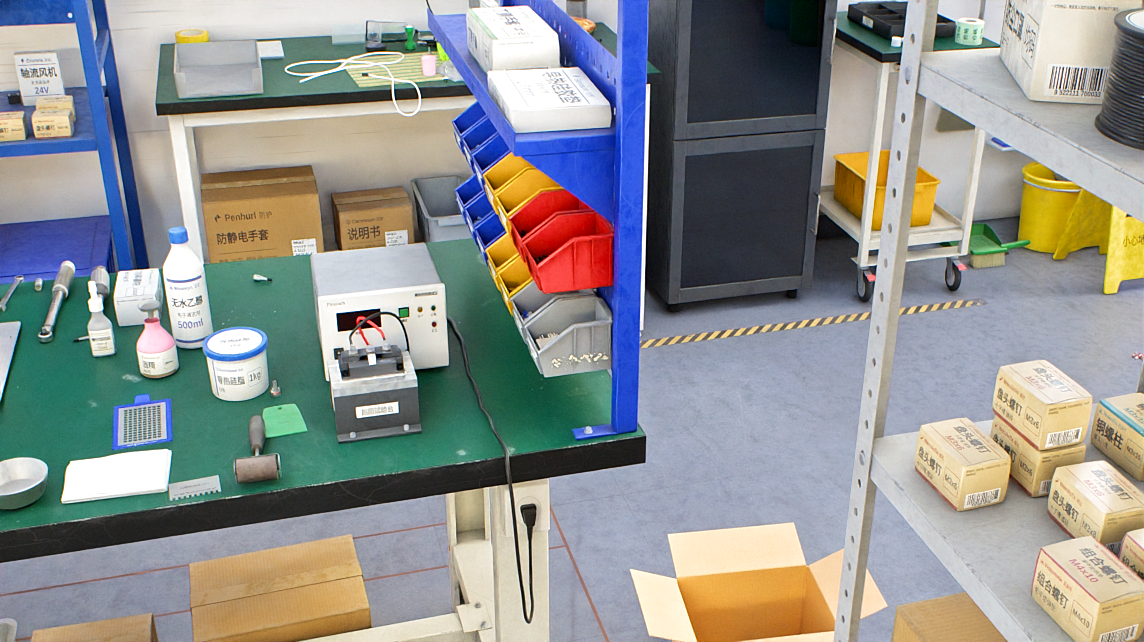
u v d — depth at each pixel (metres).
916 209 4.659
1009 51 1.336
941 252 4.687
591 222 1.989
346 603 2.642
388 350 1.988
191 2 4.052
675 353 4.245
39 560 3.166
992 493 1.485
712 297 4.481
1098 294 4.760
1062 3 1.195
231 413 2.036
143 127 4.173
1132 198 1.061
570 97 1.852
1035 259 5.041
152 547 3.226
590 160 1.823
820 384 4.081
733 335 4.374
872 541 3.332
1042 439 1.477
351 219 4.112
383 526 3.333
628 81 1.756
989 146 5.255
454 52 2.175
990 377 4.154
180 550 3.218
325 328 2.071
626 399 1.986
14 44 3.945
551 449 1.967
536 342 2.040
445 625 2.642
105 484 1.834
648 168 4.472
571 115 1.813
